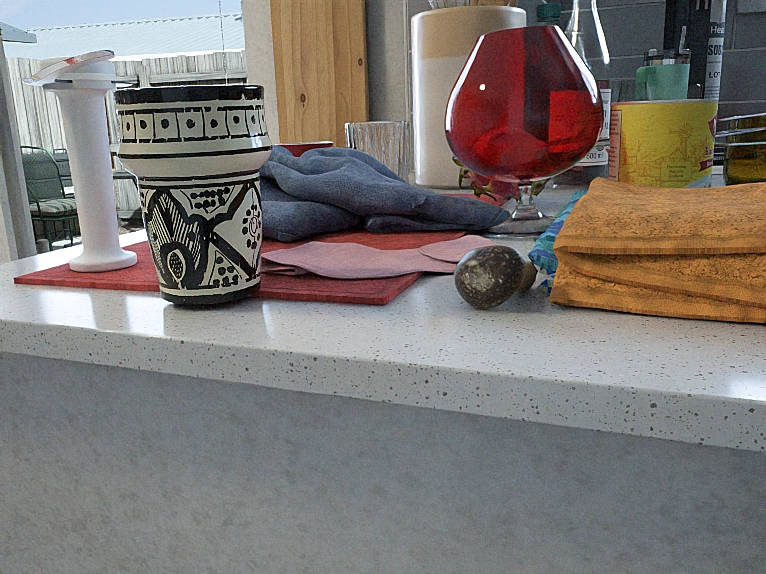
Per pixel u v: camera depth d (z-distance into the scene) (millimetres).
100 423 386
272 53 1285
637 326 321
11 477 428
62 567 431
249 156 357
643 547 282
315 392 305
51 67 389
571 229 363
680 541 276
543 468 291
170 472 375
